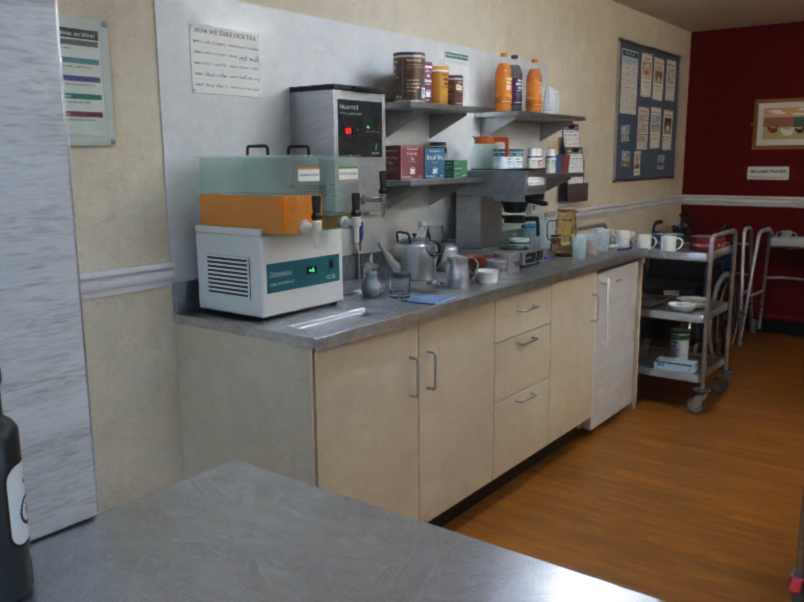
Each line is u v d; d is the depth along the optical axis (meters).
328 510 1.053
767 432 3.973
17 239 0.914
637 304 4.246
